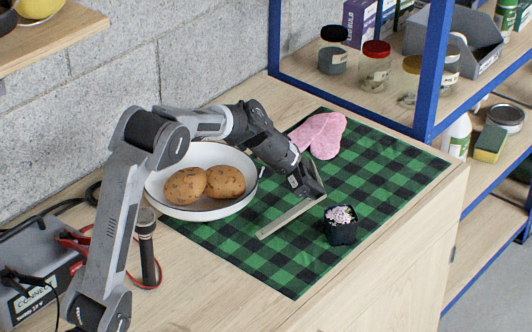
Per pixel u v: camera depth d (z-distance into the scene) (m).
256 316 1.471
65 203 1.701
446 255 1.946
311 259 1.581
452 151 2.420
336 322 1.600
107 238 1.243
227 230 1.643
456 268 2.708
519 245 2.976
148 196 1.637
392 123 1.953
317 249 1.603
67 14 1.336
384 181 1.768
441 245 1.889
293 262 1.575
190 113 1.300
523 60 2.209
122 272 1.274
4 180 1.609
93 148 1.760
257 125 1.437
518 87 2.831
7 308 1.397
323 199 1.720
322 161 1.820
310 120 1.914
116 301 1.259
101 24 1.326
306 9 2.159
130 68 1.746
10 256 1.458
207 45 1.910
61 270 1.460
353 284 1.588
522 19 2.265
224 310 1.481
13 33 1.287
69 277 1.484
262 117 1.459
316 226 1.654
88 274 1.274
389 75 2.027
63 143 1.688
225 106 1.386
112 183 1.221
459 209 1.883
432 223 1.785
